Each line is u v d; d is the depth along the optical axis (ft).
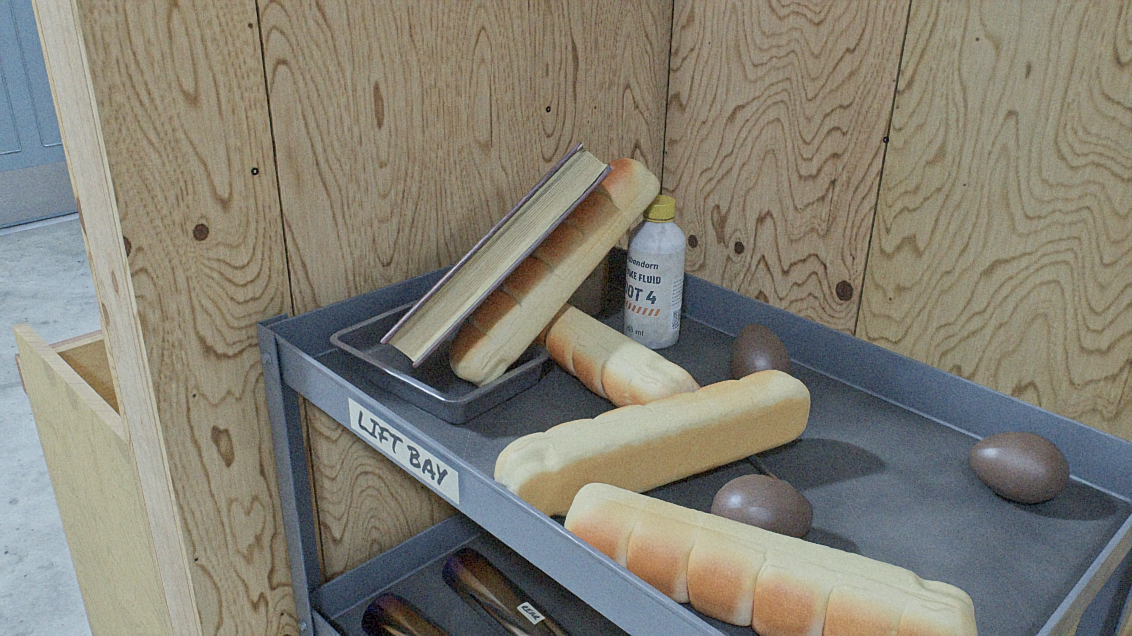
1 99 11.498
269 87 2.992
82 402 3.825
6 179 11.821
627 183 3.112
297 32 2.999
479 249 2.821
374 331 3.340
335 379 2.857
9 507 7.008
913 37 3.475
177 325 3.036
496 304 3.030
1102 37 3.033
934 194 3.595
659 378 2.769
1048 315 3.419
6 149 11.714
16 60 11.475
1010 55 3.250
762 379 2.683
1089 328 3.329
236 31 2.859
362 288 3.510
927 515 2.578
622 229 3.126
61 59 2.738
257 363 3.294
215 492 3.346
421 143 3.484
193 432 3.205
